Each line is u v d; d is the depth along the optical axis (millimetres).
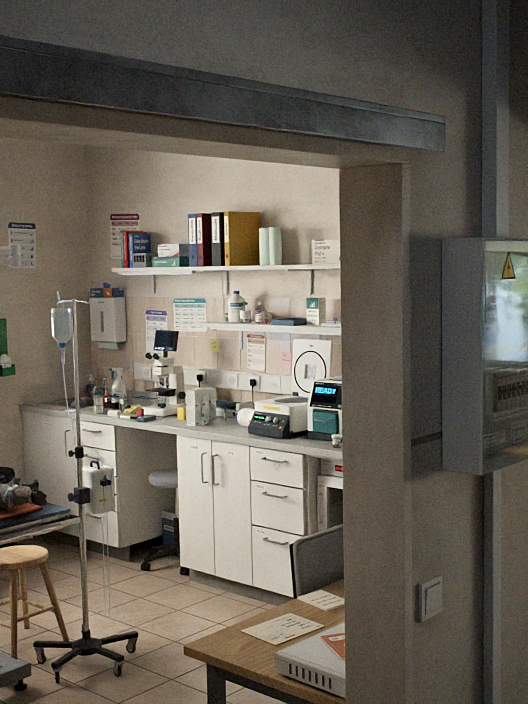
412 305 1988
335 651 2485
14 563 4464
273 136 1641
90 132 1398
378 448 2023
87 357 6802
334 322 5123
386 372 1993
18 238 6337
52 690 4142
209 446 5244
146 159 6283
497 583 2258
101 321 6547
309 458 4814
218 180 5865
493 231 2156
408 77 1939
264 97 1522
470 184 2137
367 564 2067
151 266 6064
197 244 5682
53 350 6585
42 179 6455
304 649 2517
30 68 1201
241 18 1576
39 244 6461
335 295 5339
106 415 5877
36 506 4183
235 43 1568
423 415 2039
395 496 2004
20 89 1192
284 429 4952
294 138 1682
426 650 2090
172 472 5815
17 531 4005
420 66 1969
